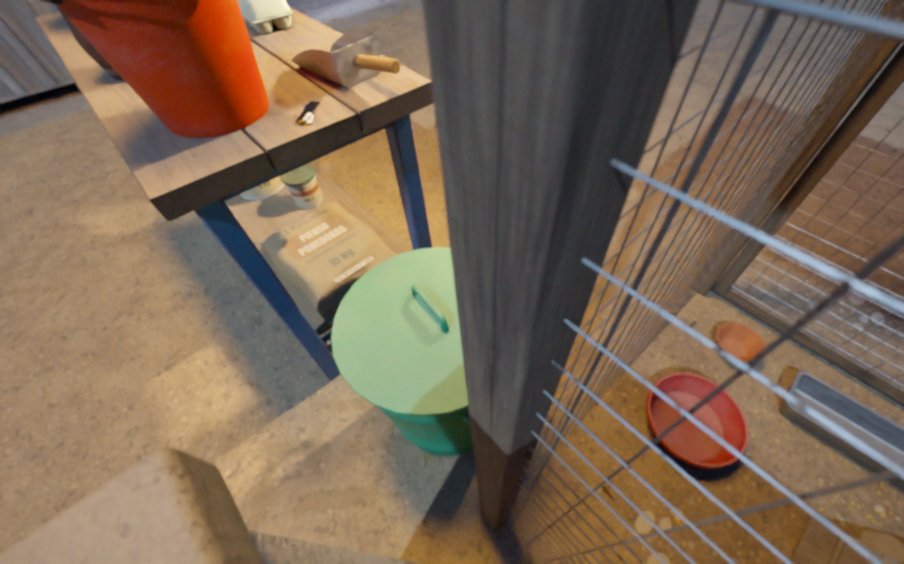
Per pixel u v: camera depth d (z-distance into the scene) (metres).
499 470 0.443
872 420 1.102
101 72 0.837
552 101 0.096
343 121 0.710
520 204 0.130
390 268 0.878
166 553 0.161
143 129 0.691
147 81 0.580
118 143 0.664
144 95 0.608
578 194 0.127
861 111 0.862
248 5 0.904
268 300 0.887
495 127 0.117
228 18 0.588
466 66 0.112
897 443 1.088
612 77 0.099
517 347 0.201
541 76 0.094
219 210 0.695
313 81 0.803
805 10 0.076
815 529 0.961
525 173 0.119
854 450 1.053
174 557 0.160
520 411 0.276
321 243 1.222
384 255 1.201
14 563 0.160
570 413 0.280
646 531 0.987
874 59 0.790
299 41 0.928
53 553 0.162
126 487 0.177
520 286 0.162
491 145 0.123
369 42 0.761
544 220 0.126
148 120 0.710
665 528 0.990
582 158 0.114
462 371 0.715
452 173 0.151
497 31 0.096
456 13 0.103
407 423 0.807
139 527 0.167
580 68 0.088
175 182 0.595
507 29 0.094
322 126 0.689
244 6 0.918
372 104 0.736
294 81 0.799
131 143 0.663
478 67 0.108
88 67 0.853
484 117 0.118
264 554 0.250
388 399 0.694
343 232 1.252
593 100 0.099
